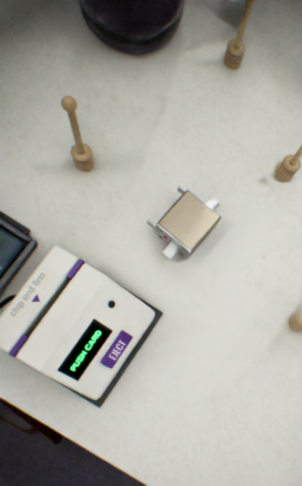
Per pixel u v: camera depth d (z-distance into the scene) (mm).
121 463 415
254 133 488
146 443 422
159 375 433
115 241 445
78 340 360
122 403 423
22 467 1163
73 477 1180
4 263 395
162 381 433
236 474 431
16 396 409
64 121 454
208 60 492
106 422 418
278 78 503
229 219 469
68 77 462
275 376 452
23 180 439
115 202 451
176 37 490
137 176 459
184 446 427
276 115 496
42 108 453
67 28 470
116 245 445
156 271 447
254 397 445
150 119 470
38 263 429
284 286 468
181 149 471
